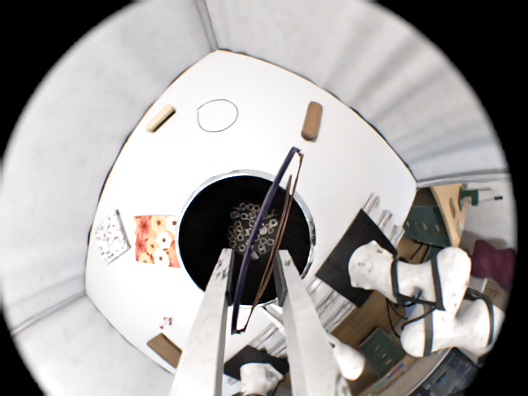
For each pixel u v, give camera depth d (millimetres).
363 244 467
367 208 455
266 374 509
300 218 261
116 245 521
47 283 272
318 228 512
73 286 506
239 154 488
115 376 376
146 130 478
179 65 380
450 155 194
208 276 288
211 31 259
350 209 498
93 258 575
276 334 531
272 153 484
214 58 413
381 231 458
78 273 530
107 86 200
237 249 516
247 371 518
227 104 459
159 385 532
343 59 231
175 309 579
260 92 447
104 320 617
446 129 139
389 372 799
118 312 613
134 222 503
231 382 594
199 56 390
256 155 487
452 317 92
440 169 281
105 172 491
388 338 1178
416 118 231
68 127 168
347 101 413
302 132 434
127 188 516
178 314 582
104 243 524
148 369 579
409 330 171
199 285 235
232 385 599
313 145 473
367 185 482
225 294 68
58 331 253
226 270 79
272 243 509
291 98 446
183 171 501
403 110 254
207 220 352
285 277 77
